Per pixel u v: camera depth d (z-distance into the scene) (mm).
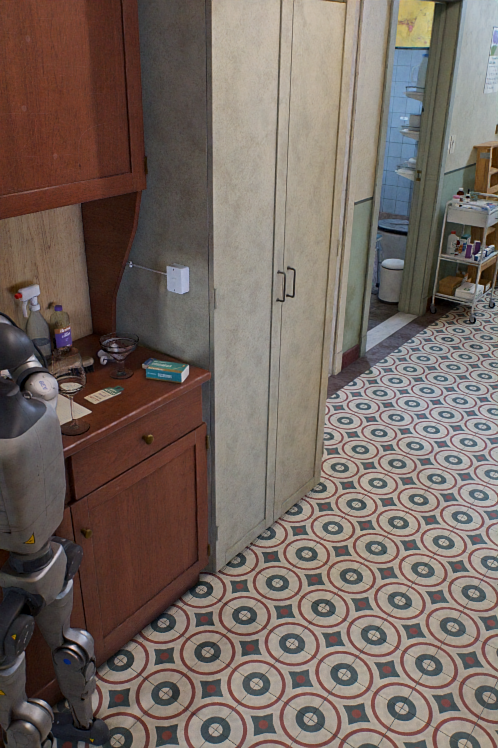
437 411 3654
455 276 5115
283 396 2532
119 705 2005
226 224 1976
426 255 4730
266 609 2358
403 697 2044
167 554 2217
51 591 1465
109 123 1802
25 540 1337
